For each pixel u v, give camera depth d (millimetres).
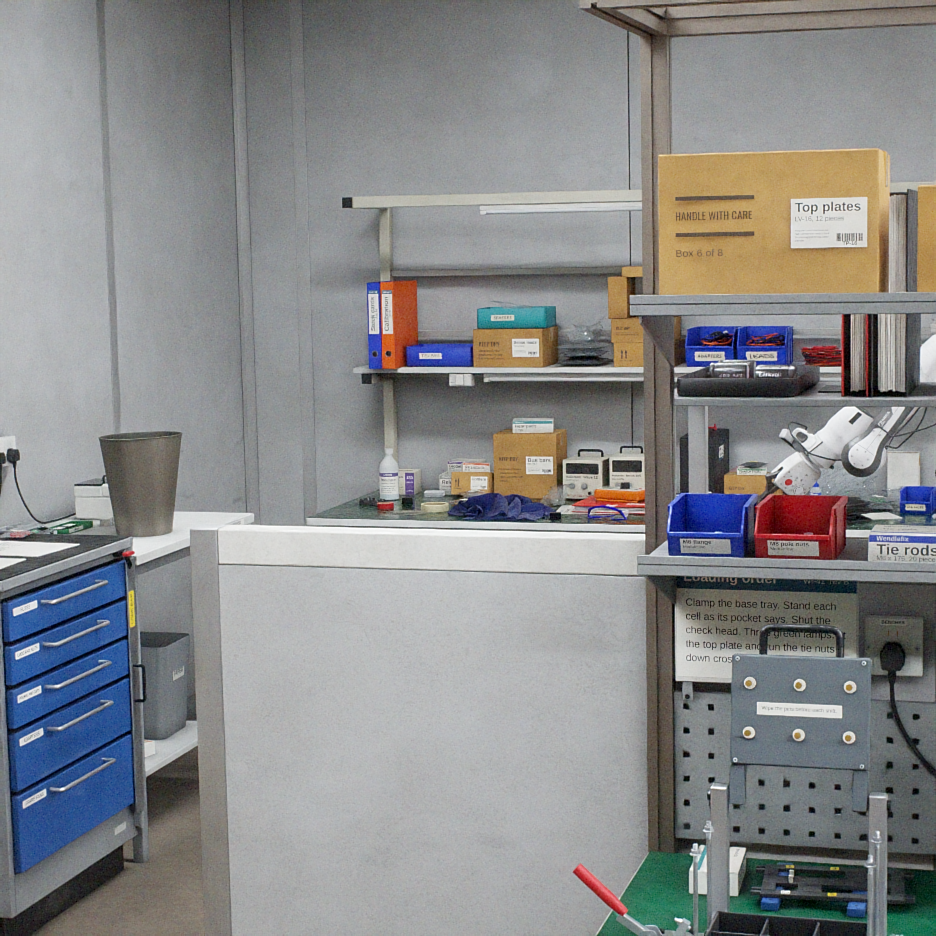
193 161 7382
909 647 2946
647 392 2991
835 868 2905
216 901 3358
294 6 7647
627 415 7480
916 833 2966
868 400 3029
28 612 4972
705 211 2676
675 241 2691
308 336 7794
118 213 6793
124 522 5907
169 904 5337
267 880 3327
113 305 6760
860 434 5114
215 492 7621
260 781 3308
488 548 3148
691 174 2676
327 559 3227
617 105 7349
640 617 3093
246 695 3297
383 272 7591
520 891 3203
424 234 7615
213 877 3354
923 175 7074
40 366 6281
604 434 7513
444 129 7543
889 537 2680
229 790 3326
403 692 3218
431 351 7366
